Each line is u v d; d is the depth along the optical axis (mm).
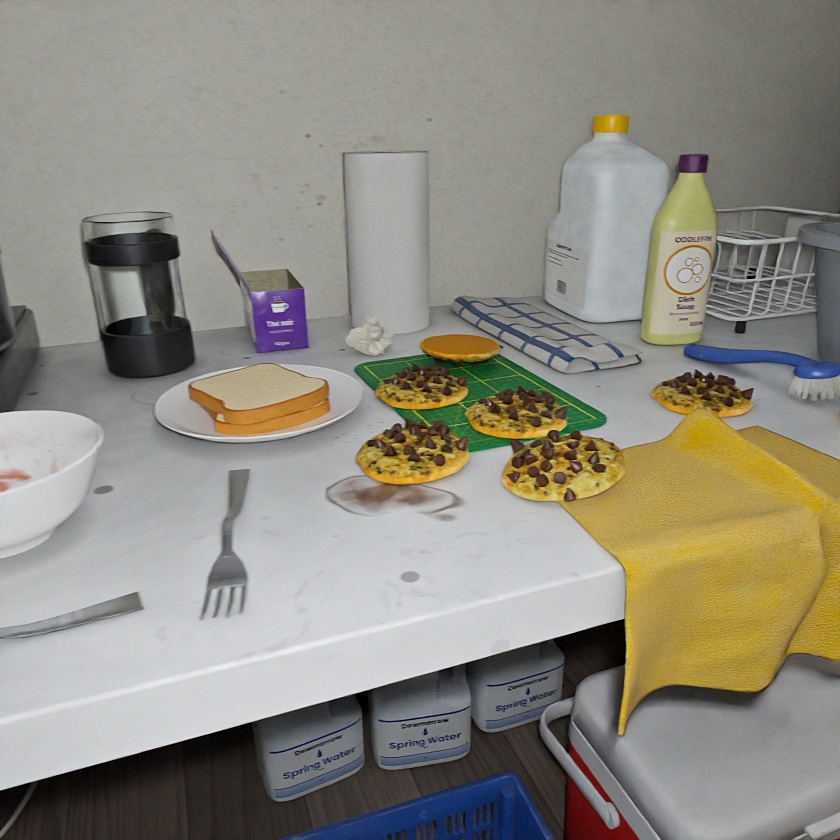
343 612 412
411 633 409
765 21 1179
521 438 626
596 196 929
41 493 435
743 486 543
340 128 1005
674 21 1123
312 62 961
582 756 895
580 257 978
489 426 635
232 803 1130
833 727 829
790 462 579
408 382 728
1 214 899
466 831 987
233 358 866
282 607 417
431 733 1161
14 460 534
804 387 698
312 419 660
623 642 1470
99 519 513
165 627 401
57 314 965
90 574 450
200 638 392
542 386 752
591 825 906
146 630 399
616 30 1095
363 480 564
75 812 1117
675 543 464
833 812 766
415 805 934
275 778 1105
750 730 828
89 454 465
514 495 539
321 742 1113
